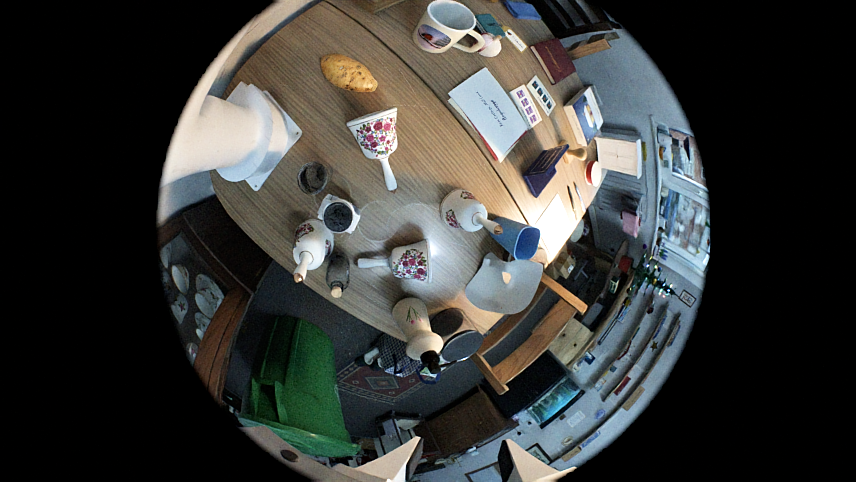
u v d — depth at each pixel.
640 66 0.320
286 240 0.305
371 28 0.226
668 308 1.046
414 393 1.793
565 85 0.395
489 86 0.332
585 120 0.411
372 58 0.254
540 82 0.367
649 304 1.265
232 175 0.178
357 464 1.673
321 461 1.772
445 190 0.380
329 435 0.472
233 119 0.110
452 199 0.367
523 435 1.412
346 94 0.266
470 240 0.433
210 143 0.084
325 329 1.194
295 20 0.156
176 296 0.198
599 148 0.490
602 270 2.187
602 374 1.356
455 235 0.417
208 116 0.068
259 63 0.171
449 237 0.414
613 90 0.649
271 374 0.595
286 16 0.138
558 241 0.548
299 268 0.219
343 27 0.207
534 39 0.321
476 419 1.683
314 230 0.291
